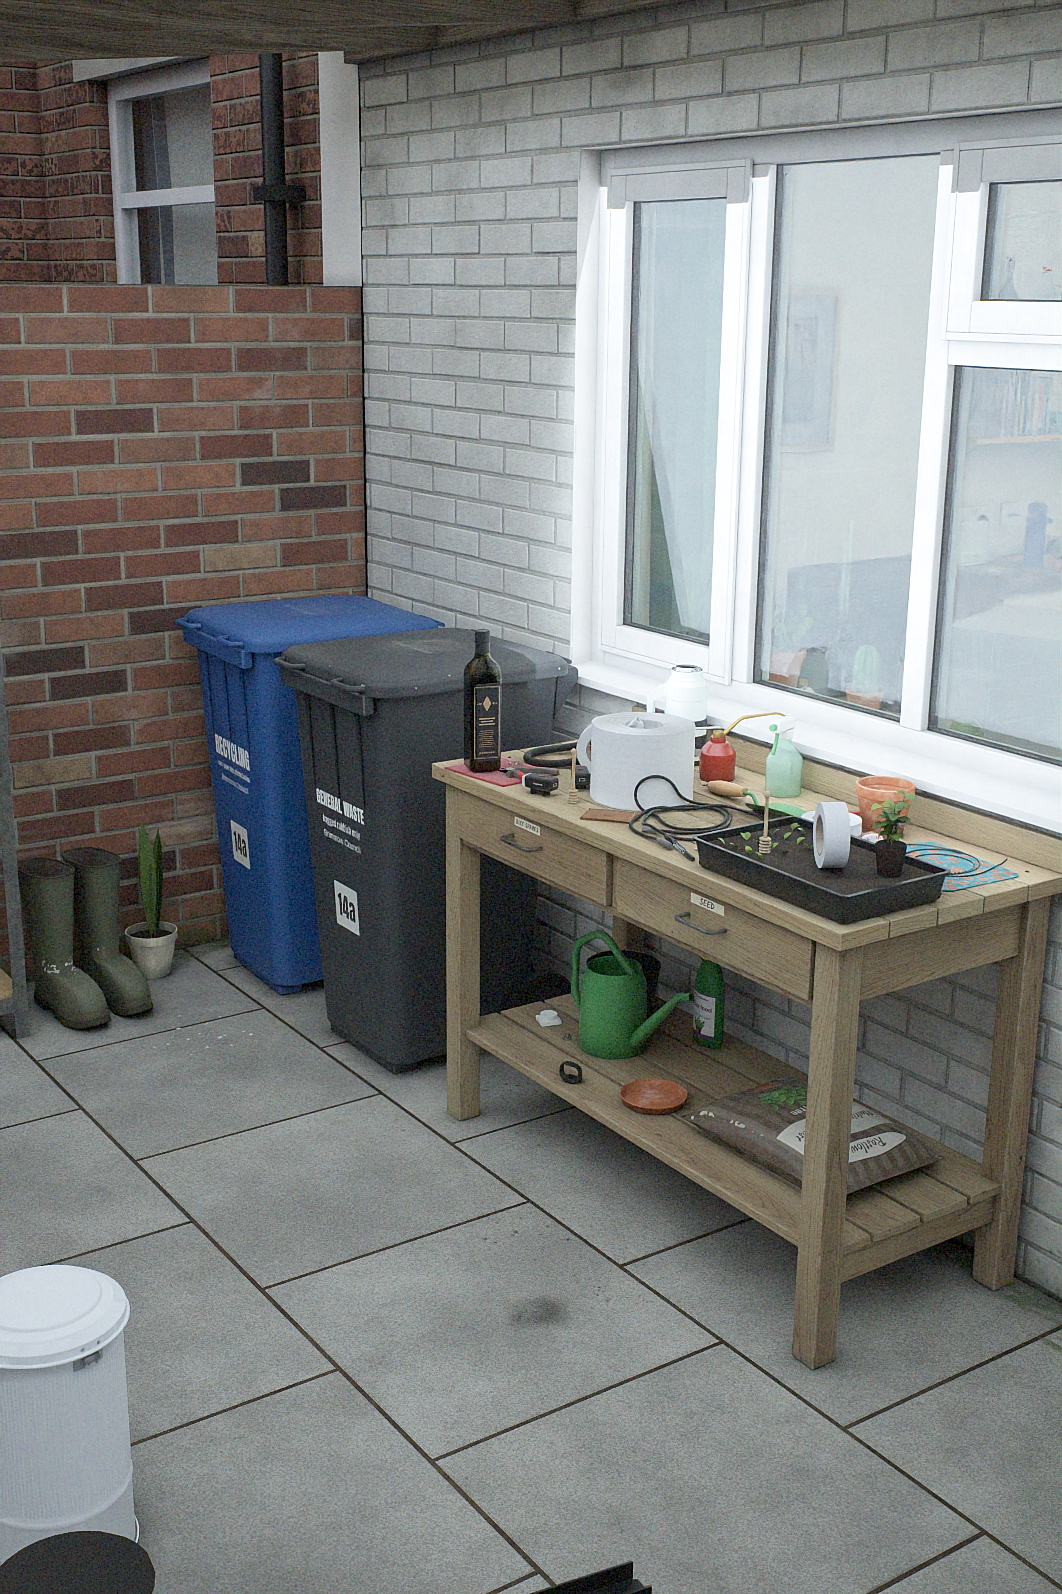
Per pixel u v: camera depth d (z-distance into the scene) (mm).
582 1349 3145
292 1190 3687
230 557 4823
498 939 4260
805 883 2899
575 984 3926
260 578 4890
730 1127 3381
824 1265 3038
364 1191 3686
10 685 4561
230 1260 3423
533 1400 2999
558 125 4025
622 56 3812
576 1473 2815
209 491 4747
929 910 2939
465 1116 4002
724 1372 3082
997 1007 3222
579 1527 2693
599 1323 3224
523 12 3770
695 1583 2579
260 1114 4024
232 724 4584
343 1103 4086
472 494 4555
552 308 4149
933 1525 2705
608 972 3892
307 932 4651
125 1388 2575
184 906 4999
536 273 4180
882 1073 3619
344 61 4659
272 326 4737
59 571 4563
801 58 3383
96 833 4799
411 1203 3640
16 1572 1867
